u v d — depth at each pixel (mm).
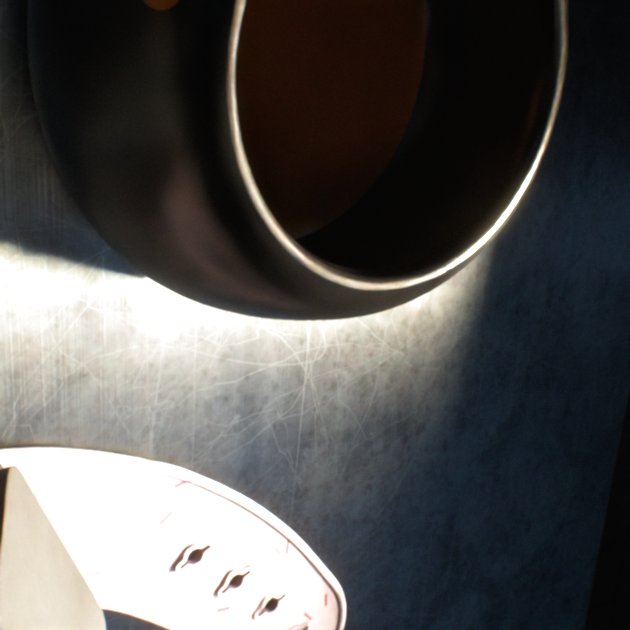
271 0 211
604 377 348
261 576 276
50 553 97
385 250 215
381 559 308
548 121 197
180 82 153
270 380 259
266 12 211
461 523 326
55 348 219
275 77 217
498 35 213
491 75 217
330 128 230
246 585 274
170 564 255
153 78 155
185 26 150
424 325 286
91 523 237
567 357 331
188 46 151
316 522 286
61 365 221
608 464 367
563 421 342
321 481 281
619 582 2187
